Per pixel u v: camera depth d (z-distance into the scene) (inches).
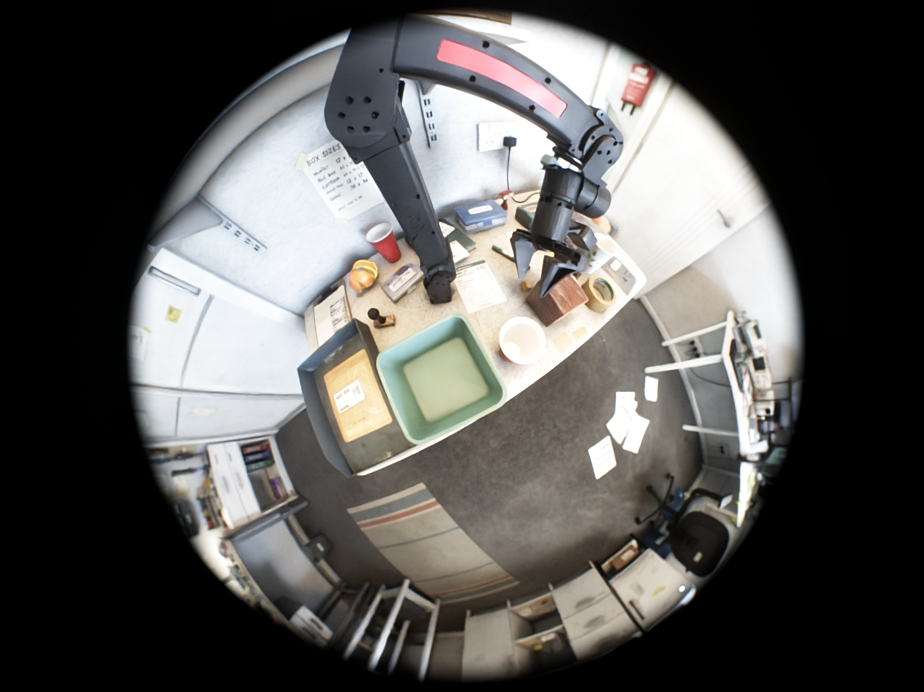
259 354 18.54
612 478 31.71
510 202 19.45
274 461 34.23
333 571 23.29
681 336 32.64
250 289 10.01
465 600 21.45
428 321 15.45
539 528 30.22
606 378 39.60
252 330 14.77
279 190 5.90
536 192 19.83
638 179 19.30
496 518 32.46
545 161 9.69
